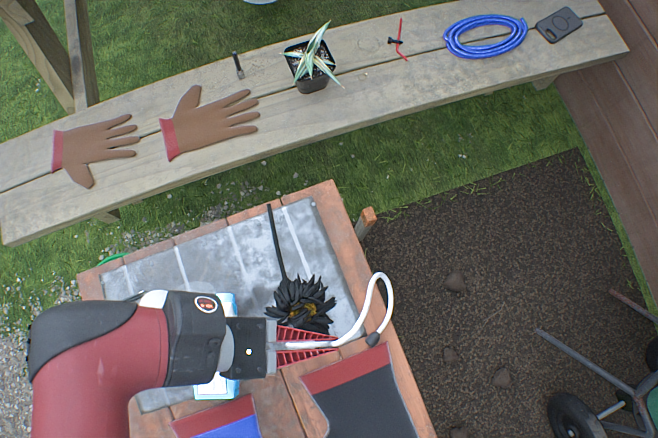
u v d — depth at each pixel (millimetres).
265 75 932
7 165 885
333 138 1370
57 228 873
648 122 1074
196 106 910
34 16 840
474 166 1351
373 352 577
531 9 990
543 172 1348
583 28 980
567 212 1316
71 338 303
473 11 983
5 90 1425
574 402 1011
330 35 959
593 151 1346
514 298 1252
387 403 560
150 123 905
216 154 888
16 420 1151
